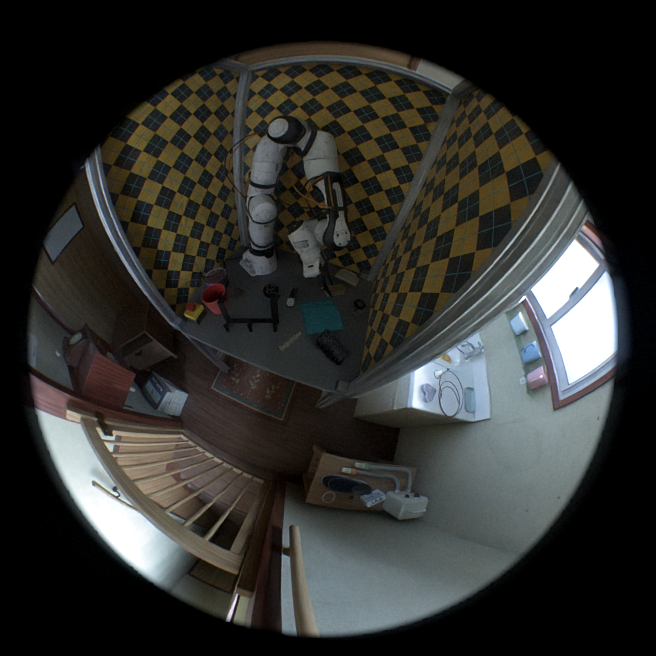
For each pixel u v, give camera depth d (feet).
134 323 2.236
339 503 1.853
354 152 1.207
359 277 2.881
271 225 1.823
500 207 0.296
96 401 0.687
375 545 0.884
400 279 1.561
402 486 2.067
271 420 3.532
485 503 0.683
